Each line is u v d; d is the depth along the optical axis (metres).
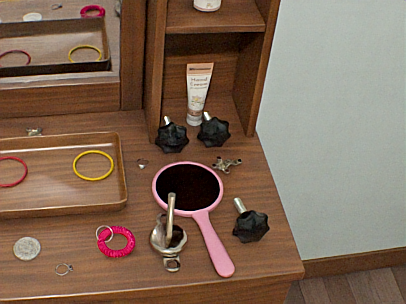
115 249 0.914
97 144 1.056
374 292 1.754
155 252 0.918
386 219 1.647
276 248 0.943
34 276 0.866
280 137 1.334
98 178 1.000
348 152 1.413
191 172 1.025
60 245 0.909
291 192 1.479
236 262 0.918
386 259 1.781
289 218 1.554
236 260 0.921
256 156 1.080
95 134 1.044
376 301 1.732
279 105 1.265
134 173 1.026
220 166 1.047
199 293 0.927
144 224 0.953
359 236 1.680
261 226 0.925
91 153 1.045
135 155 1.055
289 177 1.437
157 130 1.042
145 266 0.898
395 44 1.200
